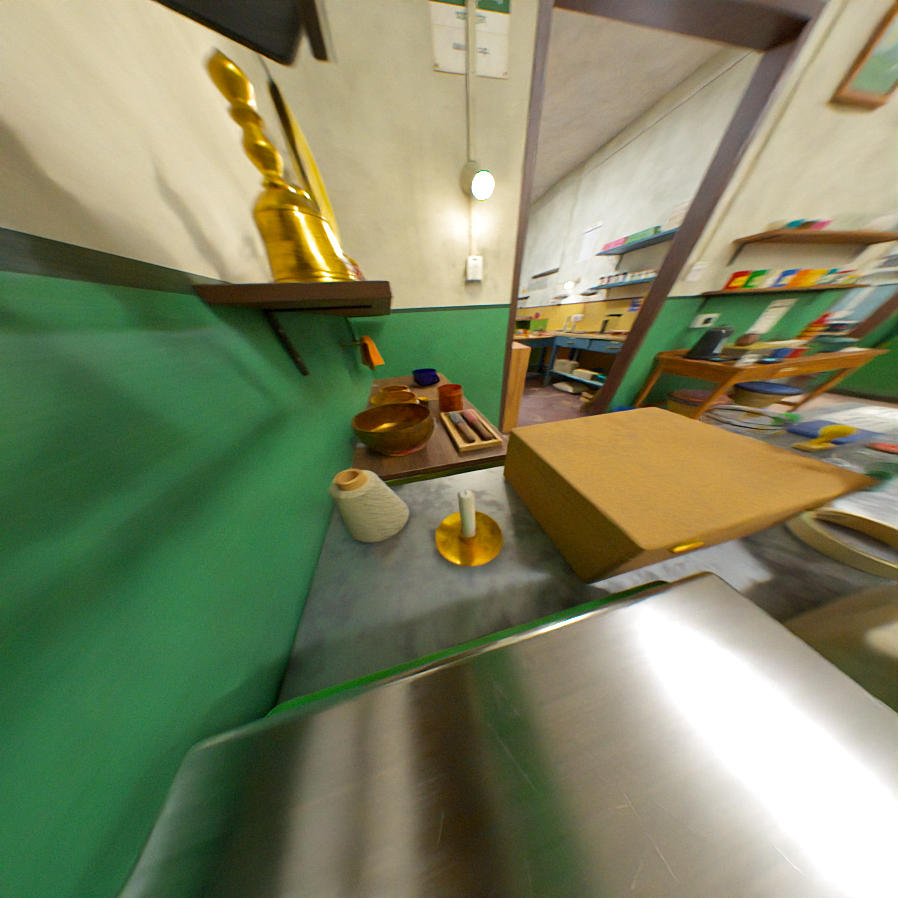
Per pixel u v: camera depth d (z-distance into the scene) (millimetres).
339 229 747
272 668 165
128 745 92
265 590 177
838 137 891
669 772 80
